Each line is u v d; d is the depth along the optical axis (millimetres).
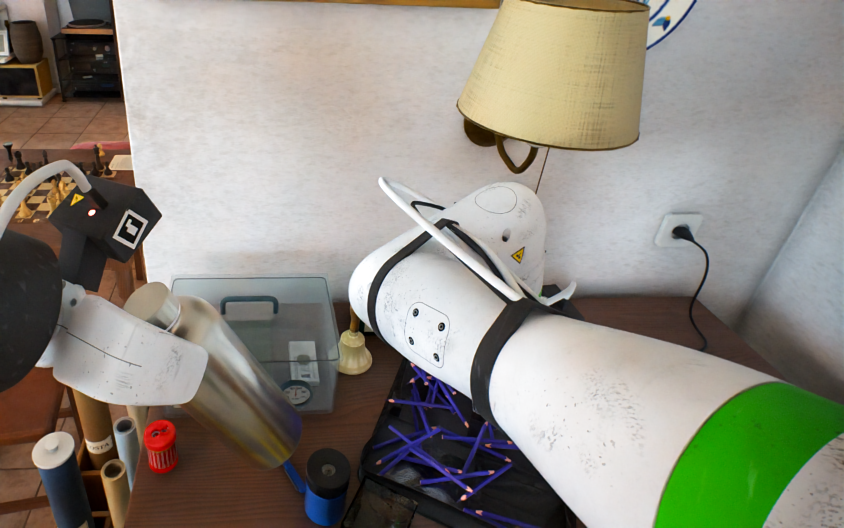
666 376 260
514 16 693
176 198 1009
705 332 1092
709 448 224
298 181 1009
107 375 312
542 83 671
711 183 1075
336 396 912
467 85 789
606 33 638
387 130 969
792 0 900
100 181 390
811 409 222
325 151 982
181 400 344
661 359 273
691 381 252
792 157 1057
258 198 1021
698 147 1031
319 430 851
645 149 1025
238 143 962
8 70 4236
